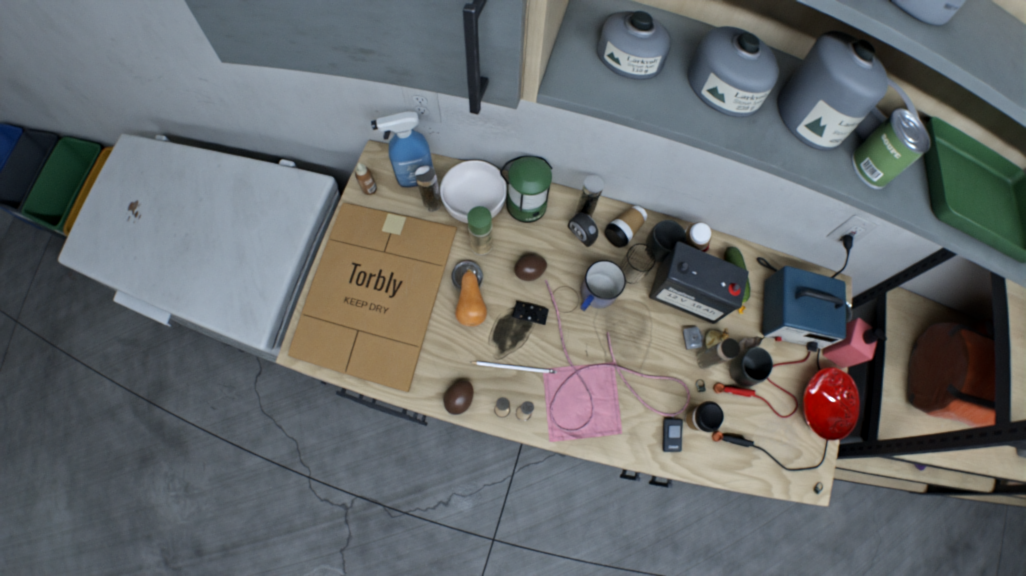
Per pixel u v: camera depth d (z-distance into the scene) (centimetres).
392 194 123.3
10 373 190.7
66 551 164.2
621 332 113.1
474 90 51.7
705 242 105.9
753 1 57.4
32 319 201.0
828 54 47.2
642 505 183.3
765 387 109.1
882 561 170.4
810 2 34.9
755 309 115.2
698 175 103.9
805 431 105.6
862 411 118.0
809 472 102.3
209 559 170.6
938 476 134.4
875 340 96.6
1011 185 57.5
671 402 108.1
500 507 183.0
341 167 149.2
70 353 196.2
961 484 132.7
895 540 173.2
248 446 187.4
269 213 127.0
